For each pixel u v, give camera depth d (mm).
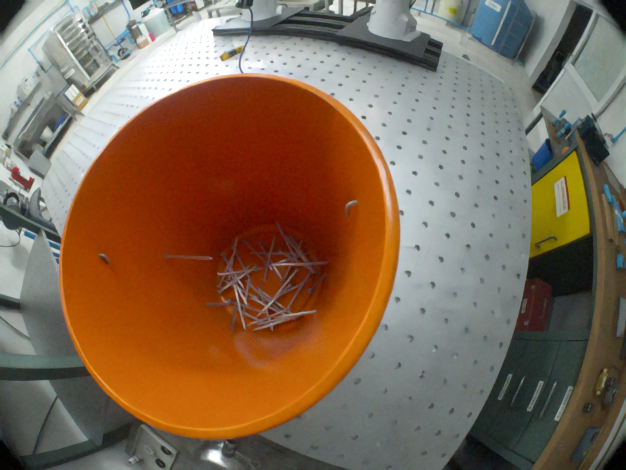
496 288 347
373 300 96
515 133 470
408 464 252
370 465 259
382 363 325
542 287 884
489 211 396
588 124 393
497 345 313
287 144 208
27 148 1574
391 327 343
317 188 232
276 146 219
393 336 338
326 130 156
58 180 518
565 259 692
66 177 513
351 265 170
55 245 798
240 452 358
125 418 474
